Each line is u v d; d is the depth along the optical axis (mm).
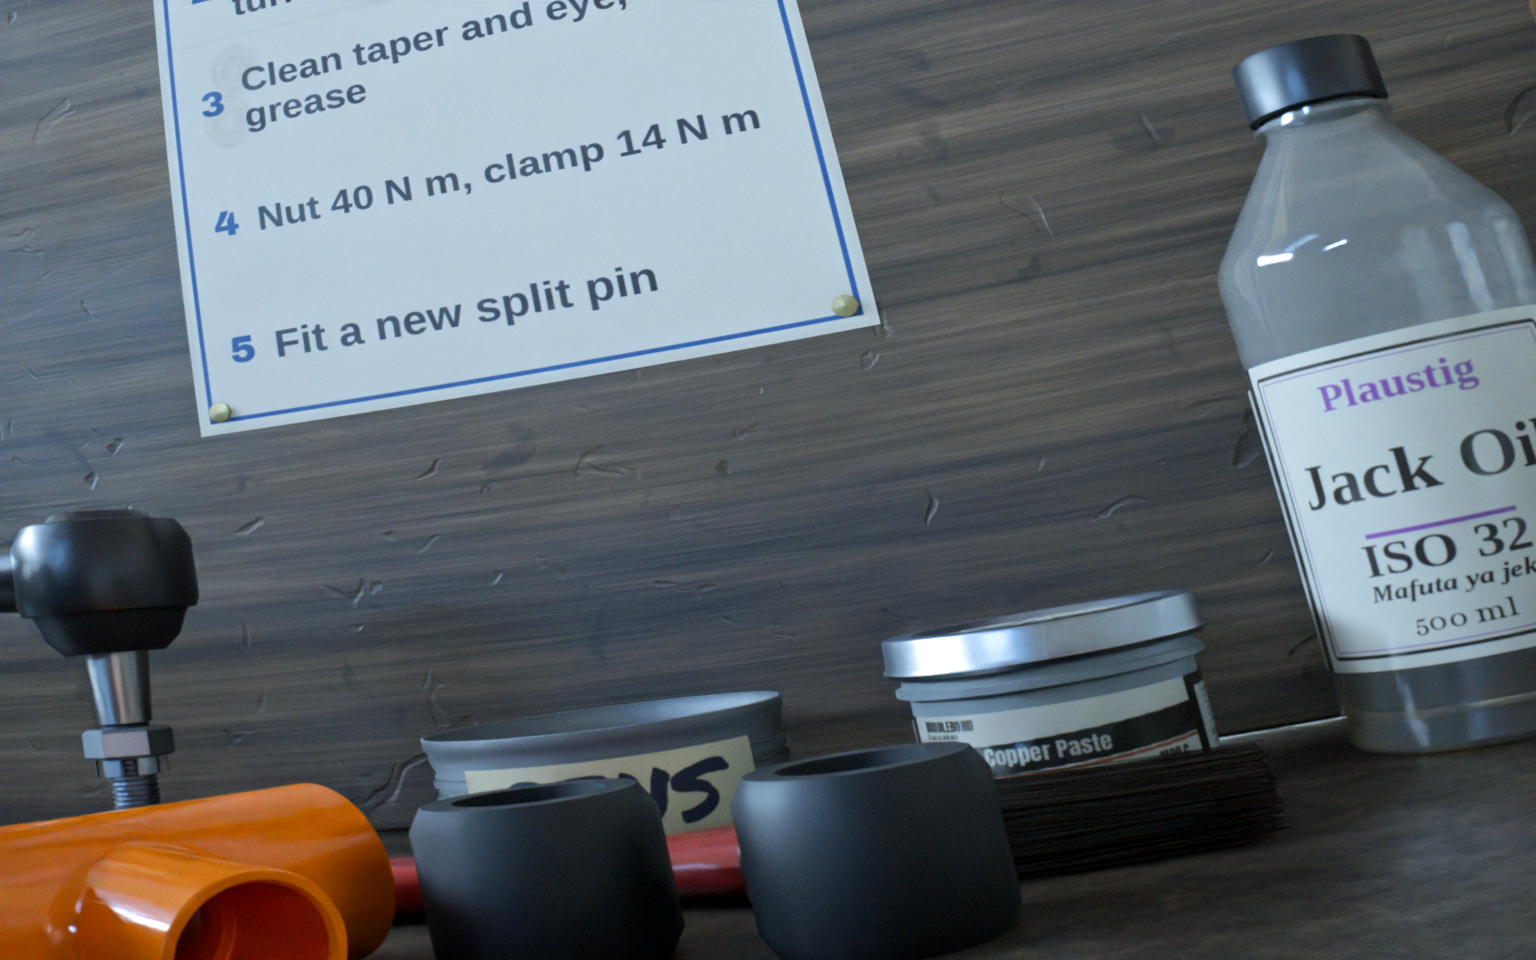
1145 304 467
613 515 488
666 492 486
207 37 591
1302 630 421
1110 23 500
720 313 501
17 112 605
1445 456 346
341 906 269
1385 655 341
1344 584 354
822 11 528
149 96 590
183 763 495
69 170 588
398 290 534
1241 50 485
